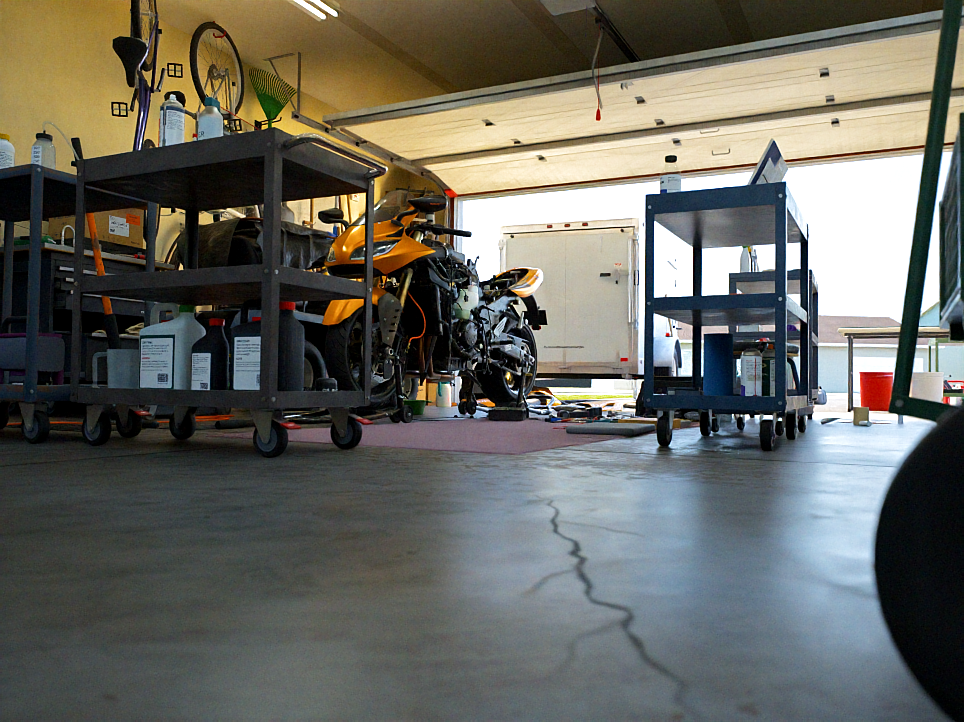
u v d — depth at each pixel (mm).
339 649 604
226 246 4712
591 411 4523
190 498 1366
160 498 1361
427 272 4596
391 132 6694
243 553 936
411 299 4344
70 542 985
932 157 1139
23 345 2566
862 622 693
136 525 1106
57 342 2605
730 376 3253
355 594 762
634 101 5877
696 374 3412
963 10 4489
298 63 6297
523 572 861
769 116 6090
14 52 4820
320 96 7280
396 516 1211
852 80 5419
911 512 406
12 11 4810
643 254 8942
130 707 492
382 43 6122
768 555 966
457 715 487
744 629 668
